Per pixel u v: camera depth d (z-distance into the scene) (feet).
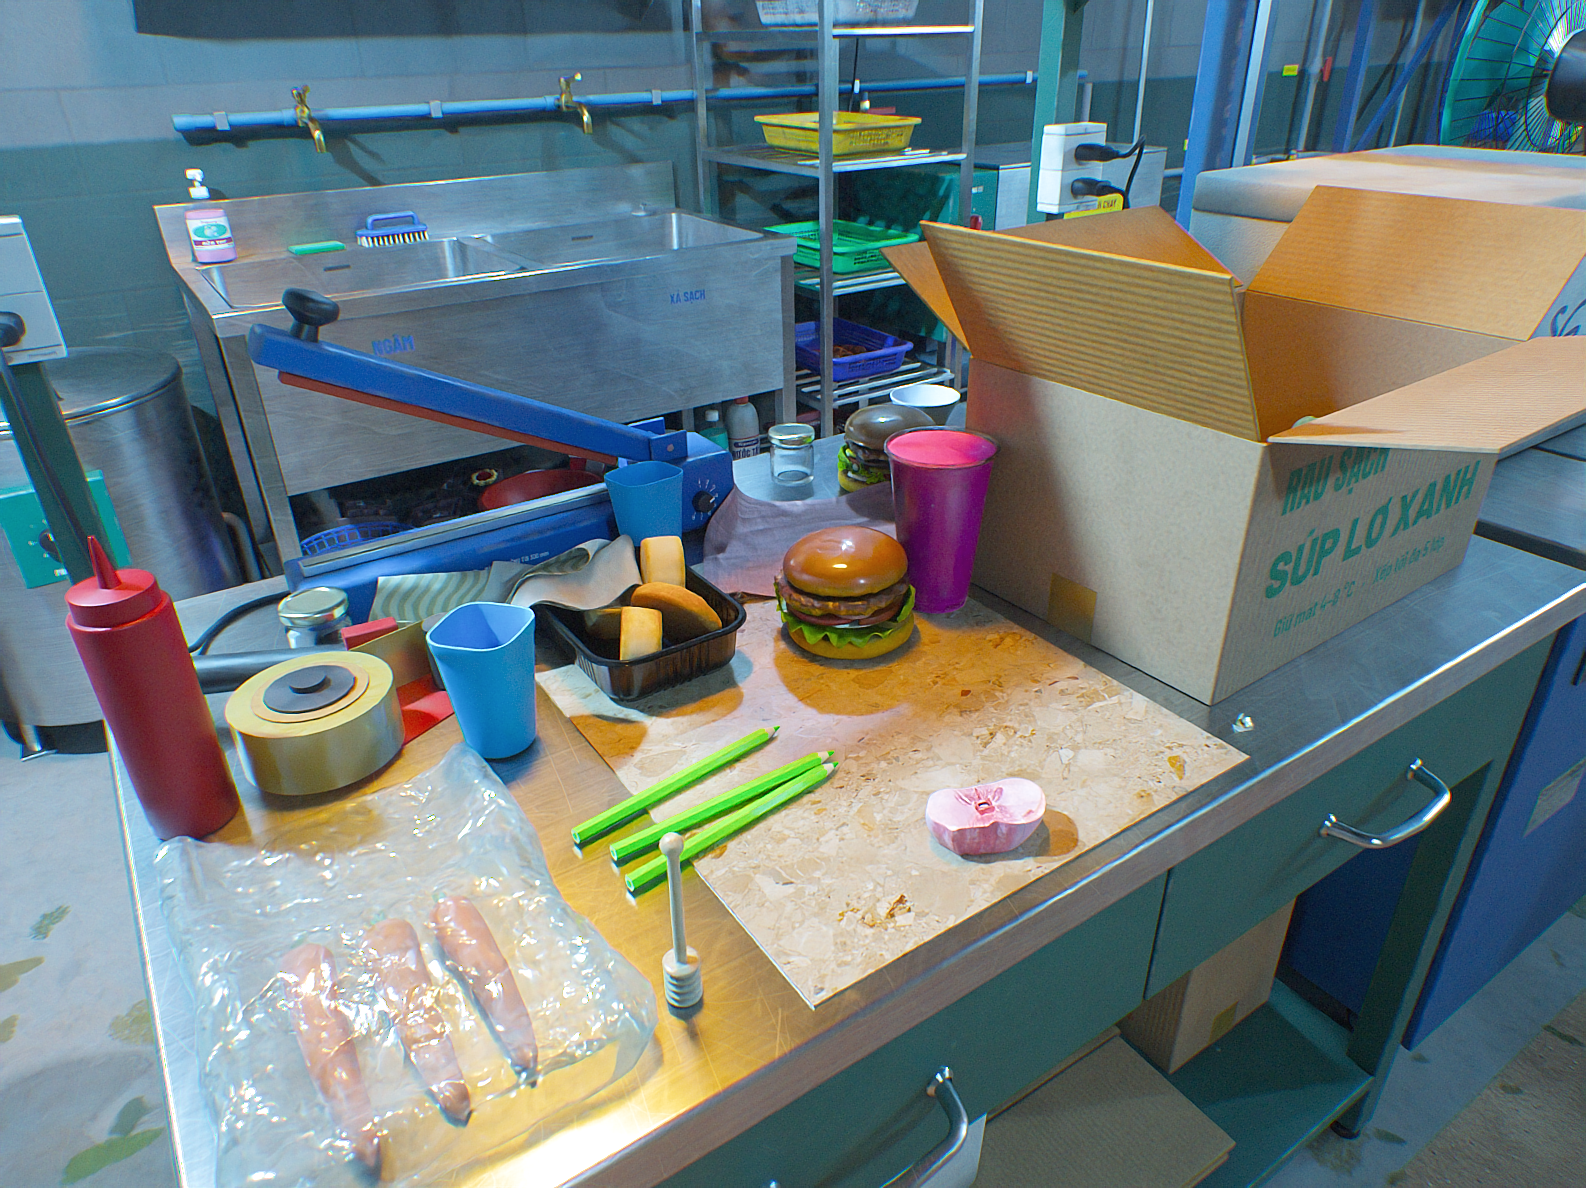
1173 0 12.057
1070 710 2.605
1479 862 3.955
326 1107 1.645
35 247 7.154
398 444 7.030
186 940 1.875
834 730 2.549
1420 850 3.778
